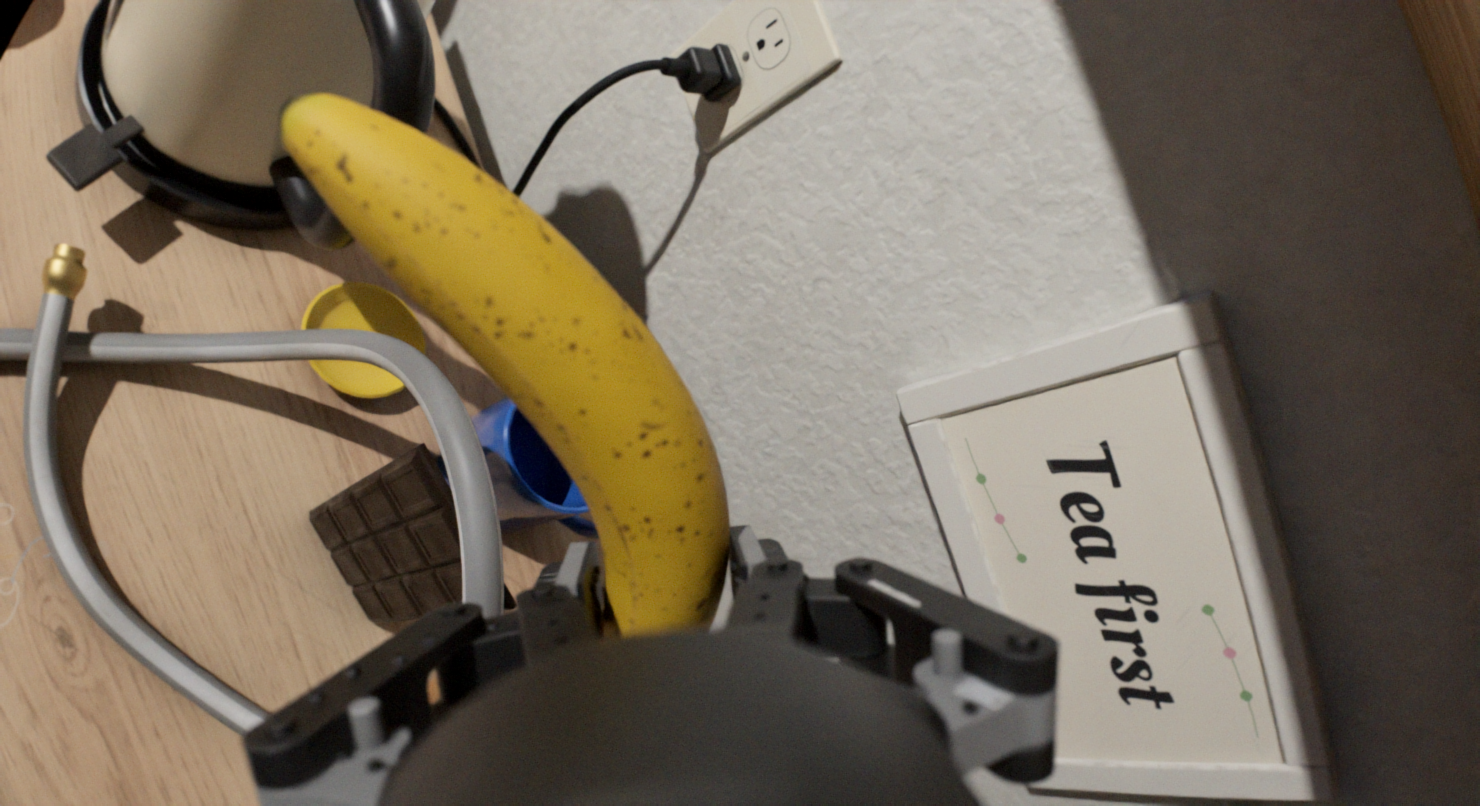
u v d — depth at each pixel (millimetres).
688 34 460
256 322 386
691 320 528
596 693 65
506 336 143
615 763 54
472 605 156
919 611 139
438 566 304
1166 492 345
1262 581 323
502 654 152
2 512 282
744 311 495
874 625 161
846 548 497
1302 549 325
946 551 448
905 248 410
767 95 431
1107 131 330
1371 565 307
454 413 282
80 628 298
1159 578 358
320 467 397
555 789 52
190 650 331
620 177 533
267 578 365
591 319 149
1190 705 364
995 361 379
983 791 481
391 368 306
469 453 274
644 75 492
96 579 297
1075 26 324
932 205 393
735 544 190
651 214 524
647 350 160
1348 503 307
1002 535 407
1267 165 293
